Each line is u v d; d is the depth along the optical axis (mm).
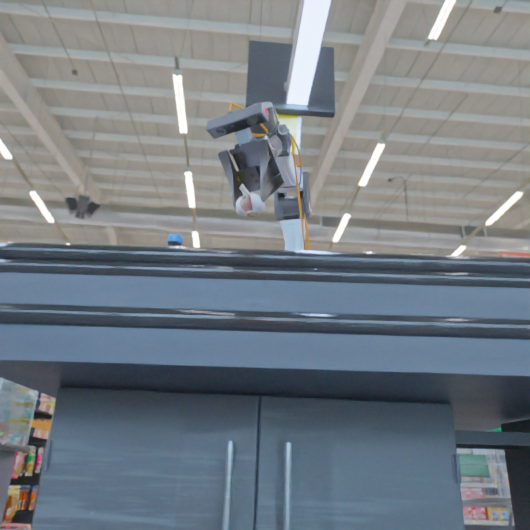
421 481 925
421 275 777
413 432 957
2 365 777
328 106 2707
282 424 943
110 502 870
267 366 733
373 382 818
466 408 1073
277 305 763
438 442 954
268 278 777
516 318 758
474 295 772
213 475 900
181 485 889
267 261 784
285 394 966
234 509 882
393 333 748
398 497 911
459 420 1285
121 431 915
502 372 732
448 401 987
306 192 1349
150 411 932
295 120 2725
